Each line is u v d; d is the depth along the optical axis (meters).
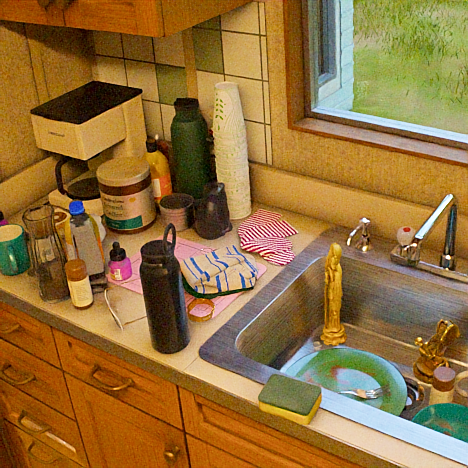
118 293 1.564
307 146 1.729
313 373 1.554
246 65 1.714
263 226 1.746
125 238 1.758
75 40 1.956
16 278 1.638
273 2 1.592
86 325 1.474
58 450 1.900
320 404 1.238
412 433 1.164
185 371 1.339
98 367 1.542
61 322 1.511
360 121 1.682
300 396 1.216
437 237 1.601
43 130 1.790
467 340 1.524
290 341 1.600
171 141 1.802
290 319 1.579
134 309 1.512
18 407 1.922
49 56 1.895
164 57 1.850
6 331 1.664
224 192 1.705
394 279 1.572
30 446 1.952
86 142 1.735
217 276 1.537
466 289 1.487
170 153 1.966
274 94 1.713
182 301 1.347
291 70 1.656
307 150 1.735
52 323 1.536
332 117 1.722
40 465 2.036
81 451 1.815
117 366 1.516
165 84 1.893
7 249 1.593
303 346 1.646
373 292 1.619
